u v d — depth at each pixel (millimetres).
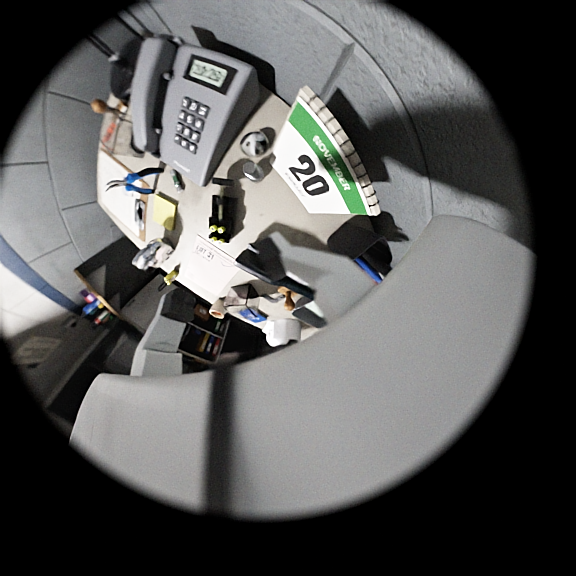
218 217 206
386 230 163
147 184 194
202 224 241
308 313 374
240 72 57
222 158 169
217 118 100
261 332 2325
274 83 88
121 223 266
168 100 79
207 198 210
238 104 92
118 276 668
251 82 71
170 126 109
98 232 337
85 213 226
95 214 279
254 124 136
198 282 351
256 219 224
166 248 250
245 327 2244
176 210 226
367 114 54
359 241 143
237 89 72
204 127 110
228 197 189
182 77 57
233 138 150
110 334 688
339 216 200
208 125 107
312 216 208
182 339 1213
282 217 216
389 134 52
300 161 108
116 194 206
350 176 73
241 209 216
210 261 293
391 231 149
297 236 233
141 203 216
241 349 2428
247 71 56
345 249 161
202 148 132
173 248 284
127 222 256
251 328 2239
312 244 239
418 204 70
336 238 196
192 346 1388
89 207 235
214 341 1549
